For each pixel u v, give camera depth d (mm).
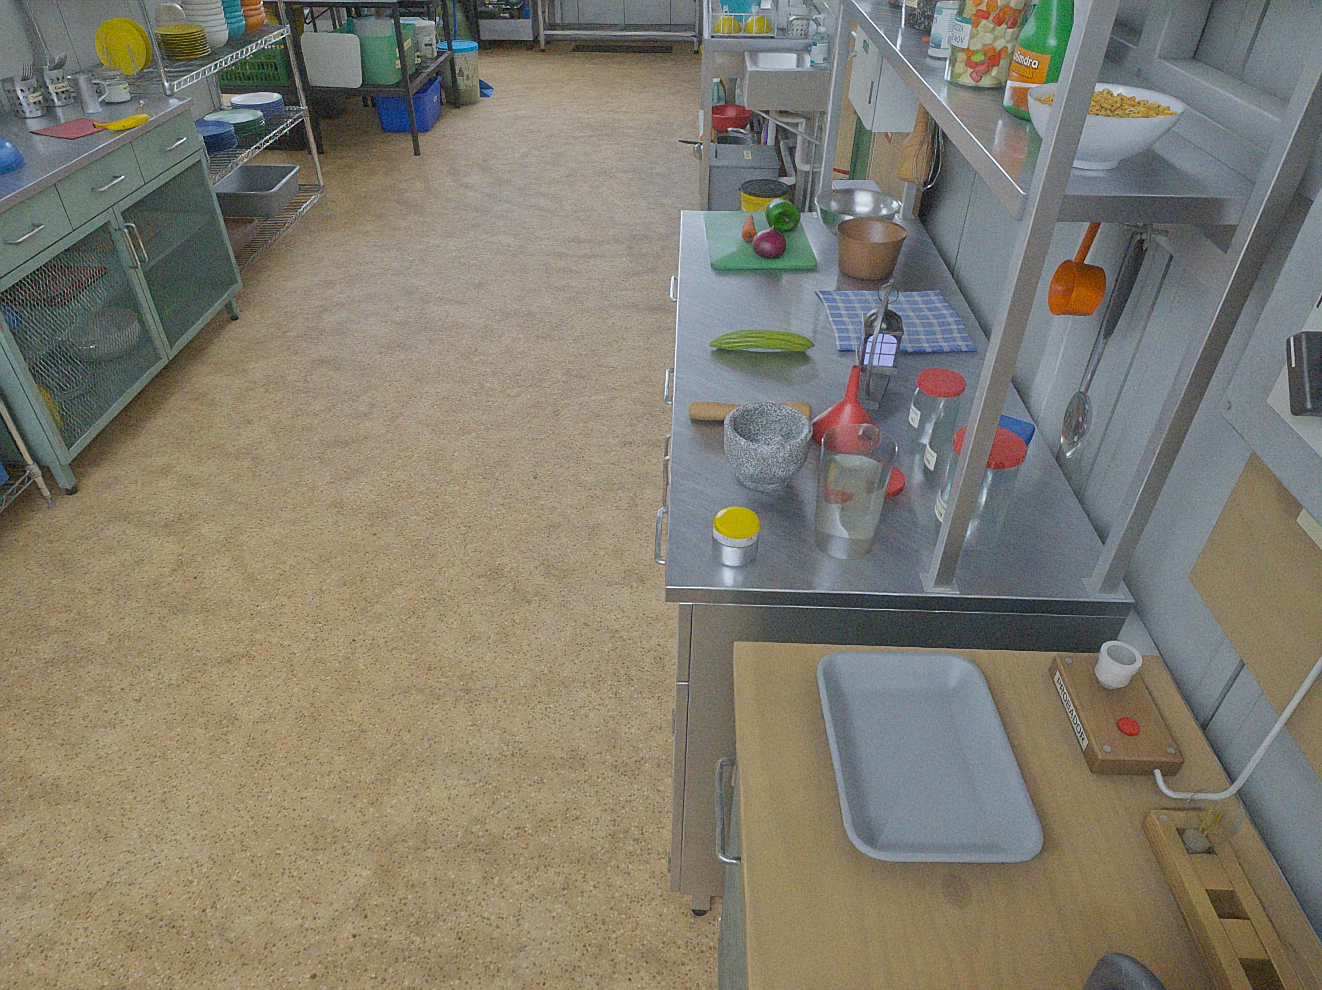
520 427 3075
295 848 1809
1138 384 1254
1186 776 931
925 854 822
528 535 2607
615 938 1664
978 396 976
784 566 1171
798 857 857
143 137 2985
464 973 1613
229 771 1955
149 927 1678
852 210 2165
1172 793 905
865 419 1385
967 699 991
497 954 1640
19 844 1814
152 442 2994
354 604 2375
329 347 3542
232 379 3336
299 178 5232
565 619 2332
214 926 1680
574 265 4208
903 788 915
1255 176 874
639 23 8529
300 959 1632
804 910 815
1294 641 826
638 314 3788
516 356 3486
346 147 5736
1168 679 1037
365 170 5356
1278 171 804
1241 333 1026
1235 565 916
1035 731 977
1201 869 818
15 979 1602
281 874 1764
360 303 3868
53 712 2084
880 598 1136
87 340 3059
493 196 4987
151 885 1745
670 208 4838
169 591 2413
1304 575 815
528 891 1737
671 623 2321
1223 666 1042
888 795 909
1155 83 1138
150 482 2813
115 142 2812
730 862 957
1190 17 1109
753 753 953
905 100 2124
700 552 1193
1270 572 862
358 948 1648
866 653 1022
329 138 5900
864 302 1812
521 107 6561
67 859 1788
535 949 1647
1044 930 801
